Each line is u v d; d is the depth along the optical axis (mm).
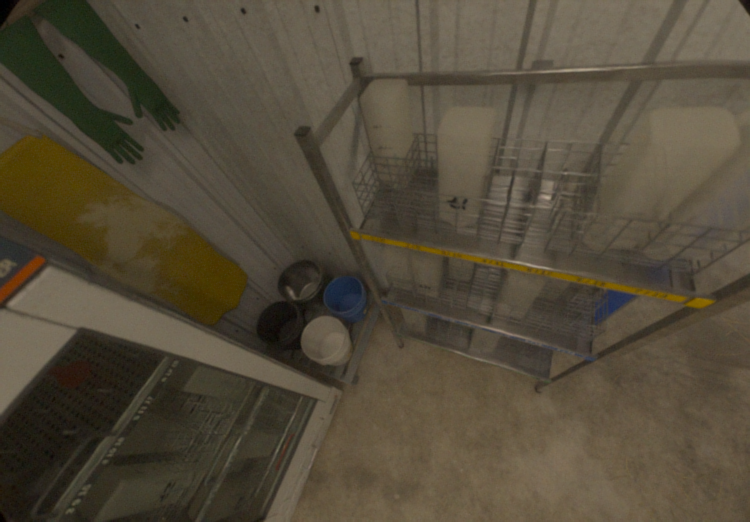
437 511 1416
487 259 700
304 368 1932
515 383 1639
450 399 1662
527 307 989
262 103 990
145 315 579
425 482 1484
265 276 1828
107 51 874
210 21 813
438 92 743
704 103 583
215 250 1350
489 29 601
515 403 1588
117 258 996
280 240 1856
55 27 779
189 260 1250
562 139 734
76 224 888
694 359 1540
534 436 1495
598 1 517
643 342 758
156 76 1044
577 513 1322
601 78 548
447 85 723
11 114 794
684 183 479
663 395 1485
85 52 887
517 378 1650
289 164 1231
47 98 789
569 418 1507
